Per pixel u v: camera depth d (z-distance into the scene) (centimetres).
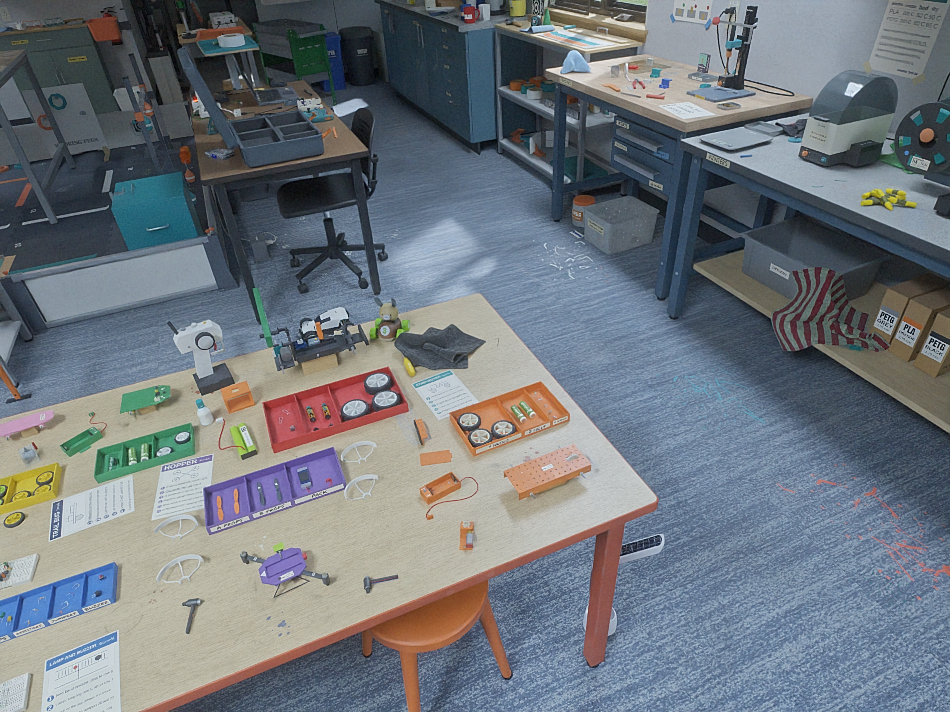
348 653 159.2
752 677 148.9
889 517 184.0
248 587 102.1
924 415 181.5
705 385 237.7
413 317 167.1
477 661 155.7
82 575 104.5
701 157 224.4
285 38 538.1
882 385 191.8
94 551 109.7
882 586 166.2
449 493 116.0
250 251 356.3
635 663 153.1
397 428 131.5
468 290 306.5
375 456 125.1
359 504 115.2
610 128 389.7
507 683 150.9
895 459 202.3
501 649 144.1
